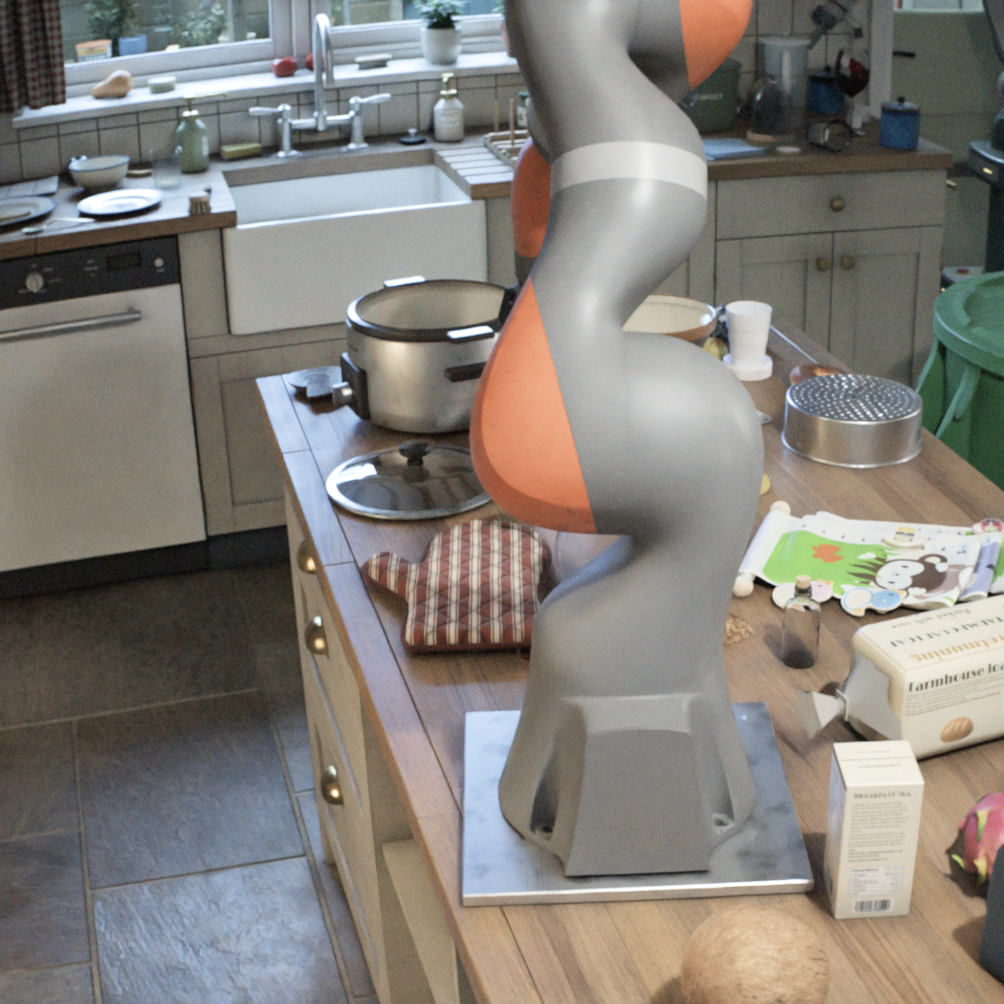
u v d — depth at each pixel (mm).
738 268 4073
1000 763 1680
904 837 1428
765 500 2229
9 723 3484
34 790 3264
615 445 1361
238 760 3366
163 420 3804
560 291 1390
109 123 3999
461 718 1762
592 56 1407
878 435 2306
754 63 4437
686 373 1375
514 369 1389
